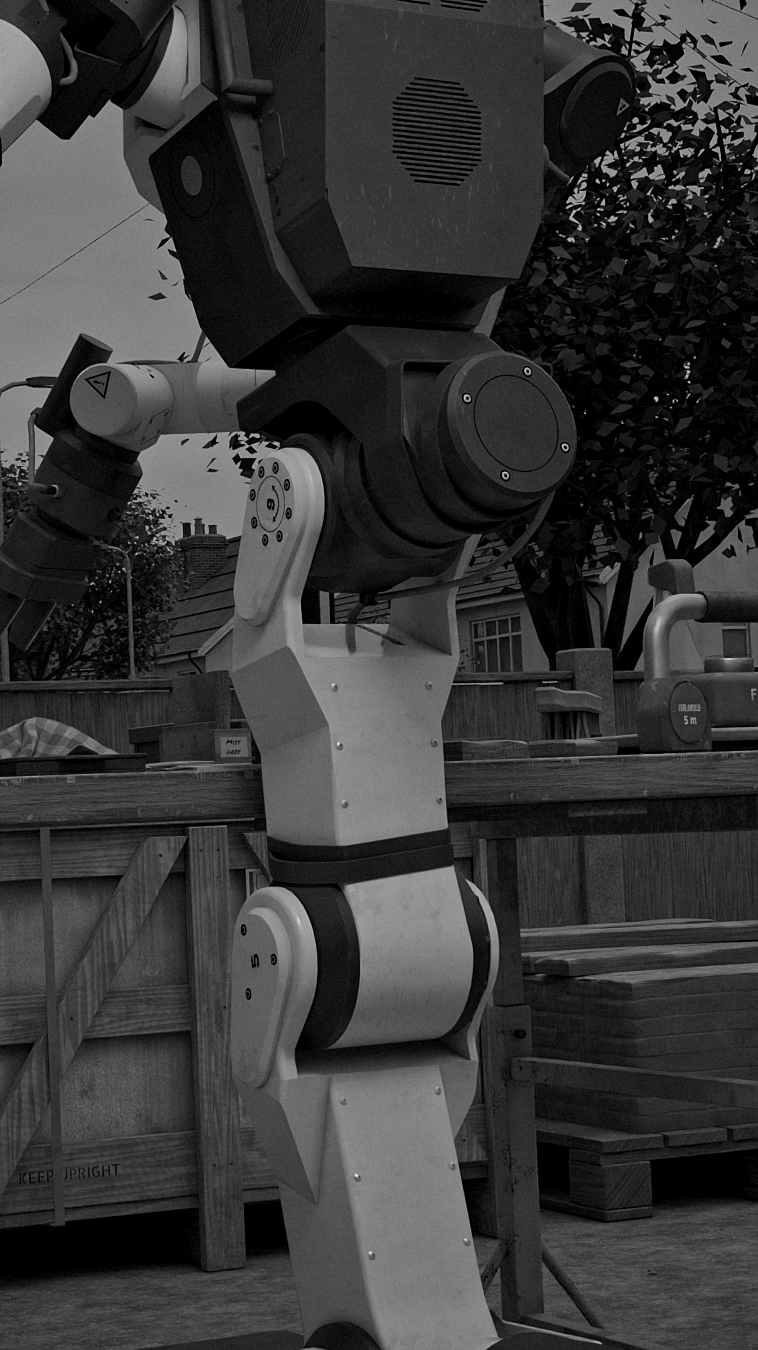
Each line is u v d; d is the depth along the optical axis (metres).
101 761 2.331
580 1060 5.376
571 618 11.198
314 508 2.159
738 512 10.475
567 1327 3.045
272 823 2.267
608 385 10.267
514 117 2.187
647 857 6.726
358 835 2.192
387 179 2.126
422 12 2.141
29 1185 4.632
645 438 10.445
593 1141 5.123
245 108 2.176
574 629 11.194
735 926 5.756
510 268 2.187
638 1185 5.116
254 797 2.314
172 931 4.791
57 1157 4.622
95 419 2.568
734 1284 4.371
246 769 2.313
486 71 2.172
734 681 2.698
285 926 2.171
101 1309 4.405
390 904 2.186
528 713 6.608
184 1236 4.858
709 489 9.958
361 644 2.256
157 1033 4.768
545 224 11.053
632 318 10.488
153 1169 4.722
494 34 2.176
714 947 5.528
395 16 2.128
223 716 2.838
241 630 2.247
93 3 2.116
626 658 11.082
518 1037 3.146
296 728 2.228
